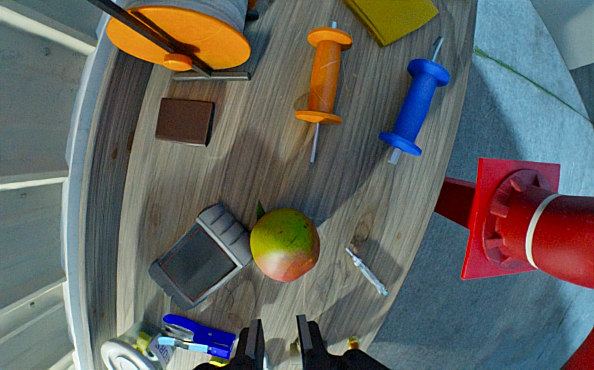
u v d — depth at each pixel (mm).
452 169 1165
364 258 385
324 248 391
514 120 1101
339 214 385
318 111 313
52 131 274
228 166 399
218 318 421
